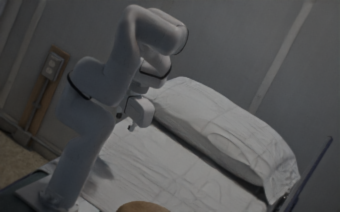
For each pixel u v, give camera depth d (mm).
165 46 2198
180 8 3779
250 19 3674
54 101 4108
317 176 3704
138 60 2196
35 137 4177
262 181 3035
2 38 4139
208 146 3113
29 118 4140
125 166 2779
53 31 4034
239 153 3080
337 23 3542
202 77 3807
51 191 2309
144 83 2564
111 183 2628
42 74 4050
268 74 3690
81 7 3956
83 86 2221
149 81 2547
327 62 3590
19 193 2305
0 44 4150
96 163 2700
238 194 3008
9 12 4096
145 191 2689
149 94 3205
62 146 4142
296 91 3663
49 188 2314
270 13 3636
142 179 2754
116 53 2183
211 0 3721
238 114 3318
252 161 3068
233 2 3687
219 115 3224
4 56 4160
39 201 2317
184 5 3770
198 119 3148
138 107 2660
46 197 2284
